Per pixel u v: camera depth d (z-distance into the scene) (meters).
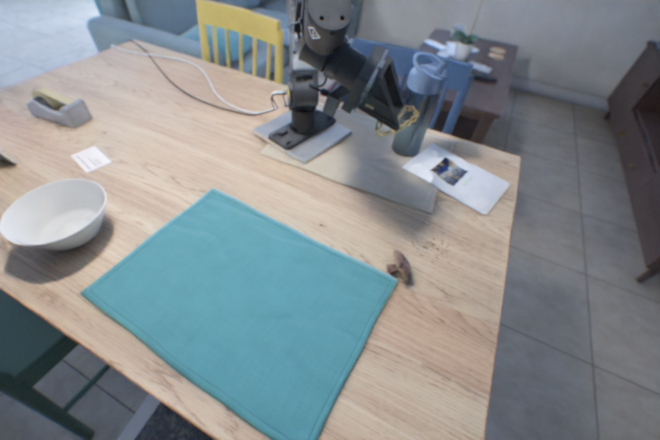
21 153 0.737
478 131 1.711
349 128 0.880
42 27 3.161
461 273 0.582
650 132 1.848
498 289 0.564
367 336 0.491
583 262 1.563
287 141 0.782
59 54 2.779
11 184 0.669
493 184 0.747
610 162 2.146
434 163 0.786
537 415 1.103
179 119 0.867
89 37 3.060
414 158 0.796
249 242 0.600
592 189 1.944
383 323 0.510
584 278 1.499
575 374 1.203
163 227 0.611
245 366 0.452
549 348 1.264
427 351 0.484
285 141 0.781
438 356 0.480
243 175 0.729
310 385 0.441
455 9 2.666
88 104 0.892
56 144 0.766
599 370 1.218
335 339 0.486
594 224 1.743
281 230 0.622
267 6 2.632
